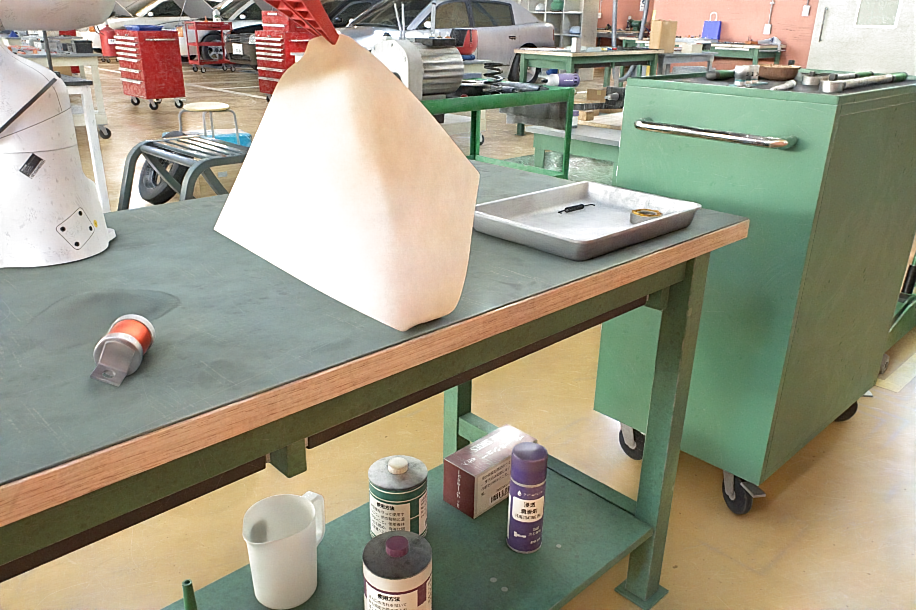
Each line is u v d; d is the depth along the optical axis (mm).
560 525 1421
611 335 1851
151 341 691
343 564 1311
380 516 1336
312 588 1232
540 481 1293
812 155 1392
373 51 2370
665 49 7681
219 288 868
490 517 1440
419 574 1116
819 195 1404
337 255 704
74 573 1544
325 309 813
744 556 1629
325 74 668
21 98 870
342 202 694
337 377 692
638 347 1800
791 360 1563
